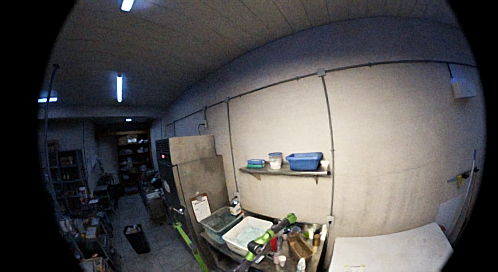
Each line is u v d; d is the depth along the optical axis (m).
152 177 3.236
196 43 1.072
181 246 1.517
